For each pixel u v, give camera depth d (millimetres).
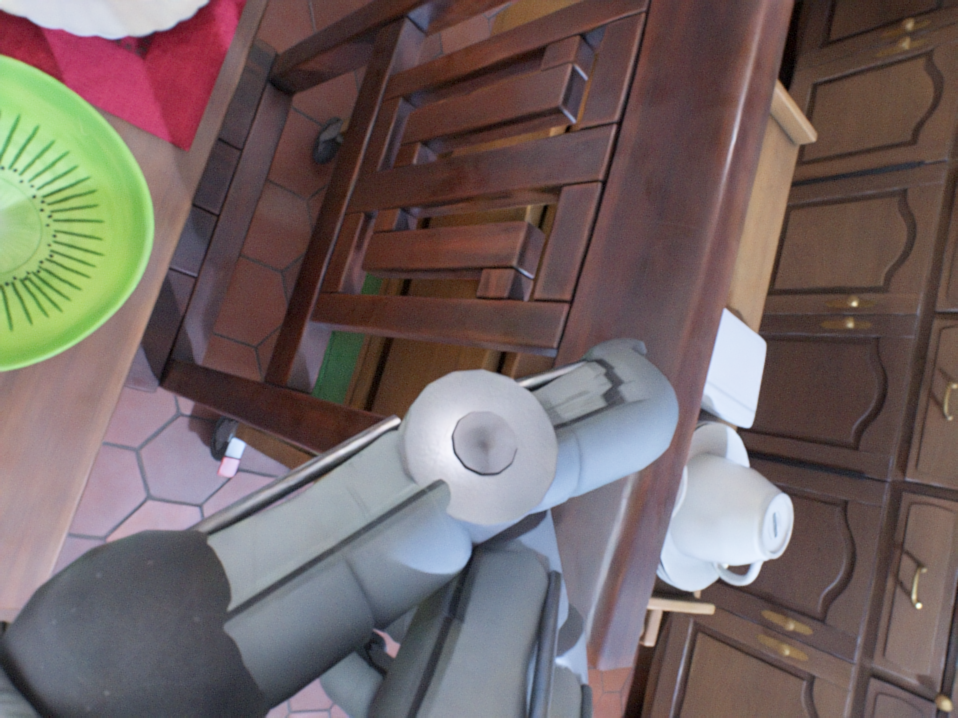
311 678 52
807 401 1866
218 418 1156
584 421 66
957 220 1712
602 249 313
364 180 500
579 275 320
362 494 57
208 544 53
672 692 1897
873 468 1675
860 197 1948
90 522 1035
